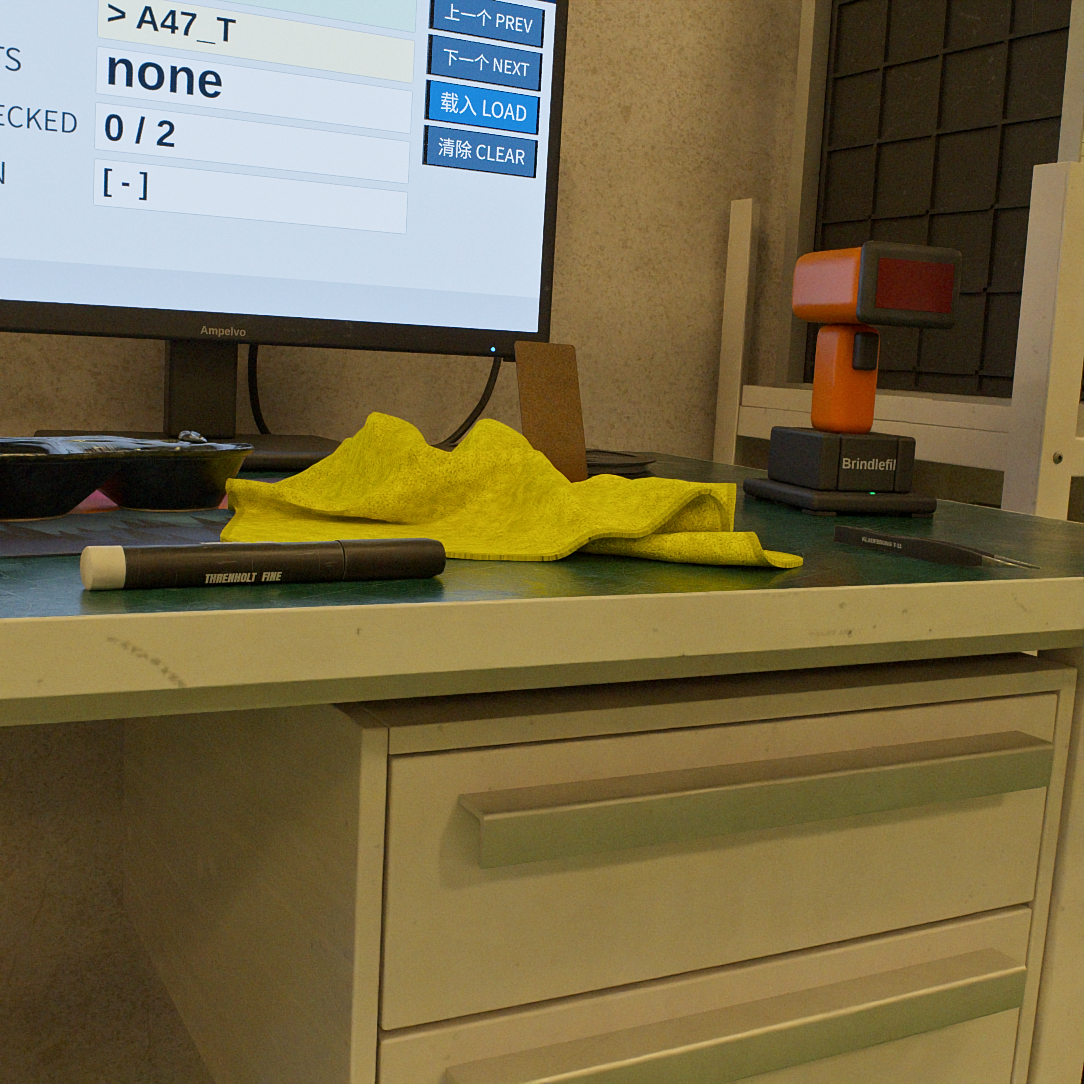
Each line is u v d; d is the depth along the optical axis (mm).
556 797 575
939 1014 695
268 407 1166
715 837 640
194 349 969
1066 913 764
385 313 981
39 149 855
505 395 1270
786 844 662
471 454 646
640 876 623
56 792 1129
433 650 473
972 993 705
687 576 563
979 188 1120
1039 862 756
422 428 1236
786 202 1387
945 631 588
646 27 1282
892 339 1216
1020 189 1081
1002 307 1101
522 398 890
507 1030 601
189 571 469
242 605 448
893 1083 725
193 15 887
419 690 556
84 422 1095
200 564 471
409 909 569
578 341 1298
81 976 1161
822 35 1276
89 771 1139
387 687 549
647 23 1282
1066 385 997
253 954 696
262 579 485
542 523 606
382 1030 582
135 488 643
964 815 719
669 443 1364
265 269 935
